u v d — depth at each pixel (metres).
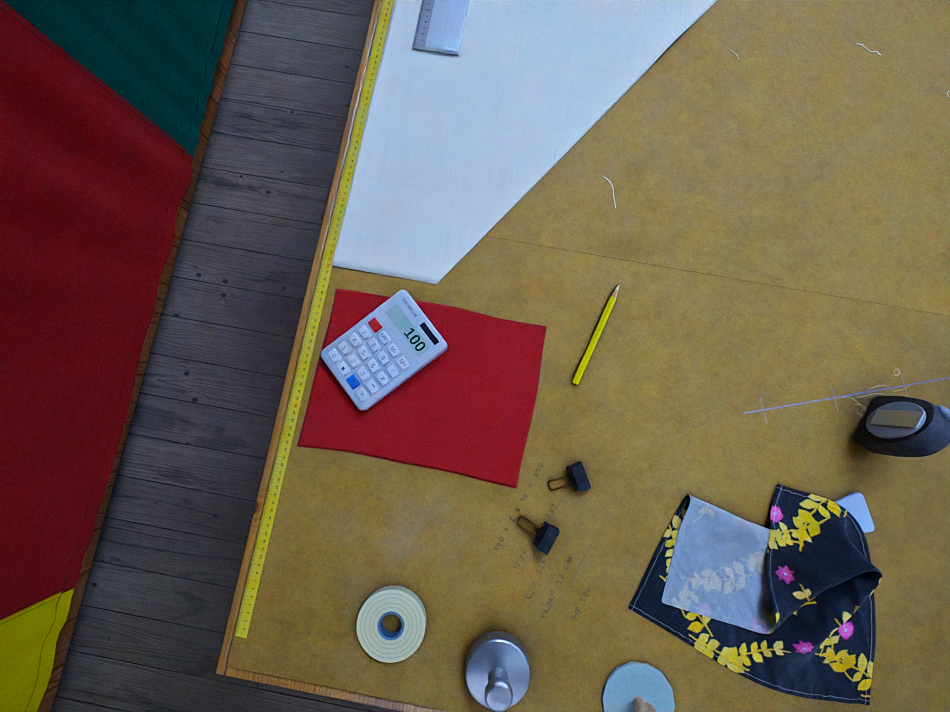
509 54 0.478
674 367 0.437
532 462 0.427
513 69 0.476
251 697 1.158
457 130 0.467
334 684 0.404
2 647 0.945
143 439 1.241
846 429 0.428
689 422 0.430
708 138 0.466
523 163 0.463
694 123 0.468
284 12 1.400
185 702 1.158
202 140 1.323
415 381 0.436
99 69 0.925
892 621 0.407
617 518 0.420
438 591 0.413
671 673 0.403
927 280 0.446
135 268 1.115
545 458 0.427
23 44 0.781
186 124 1.188
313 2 1.403
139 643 1.176
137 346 1.164
